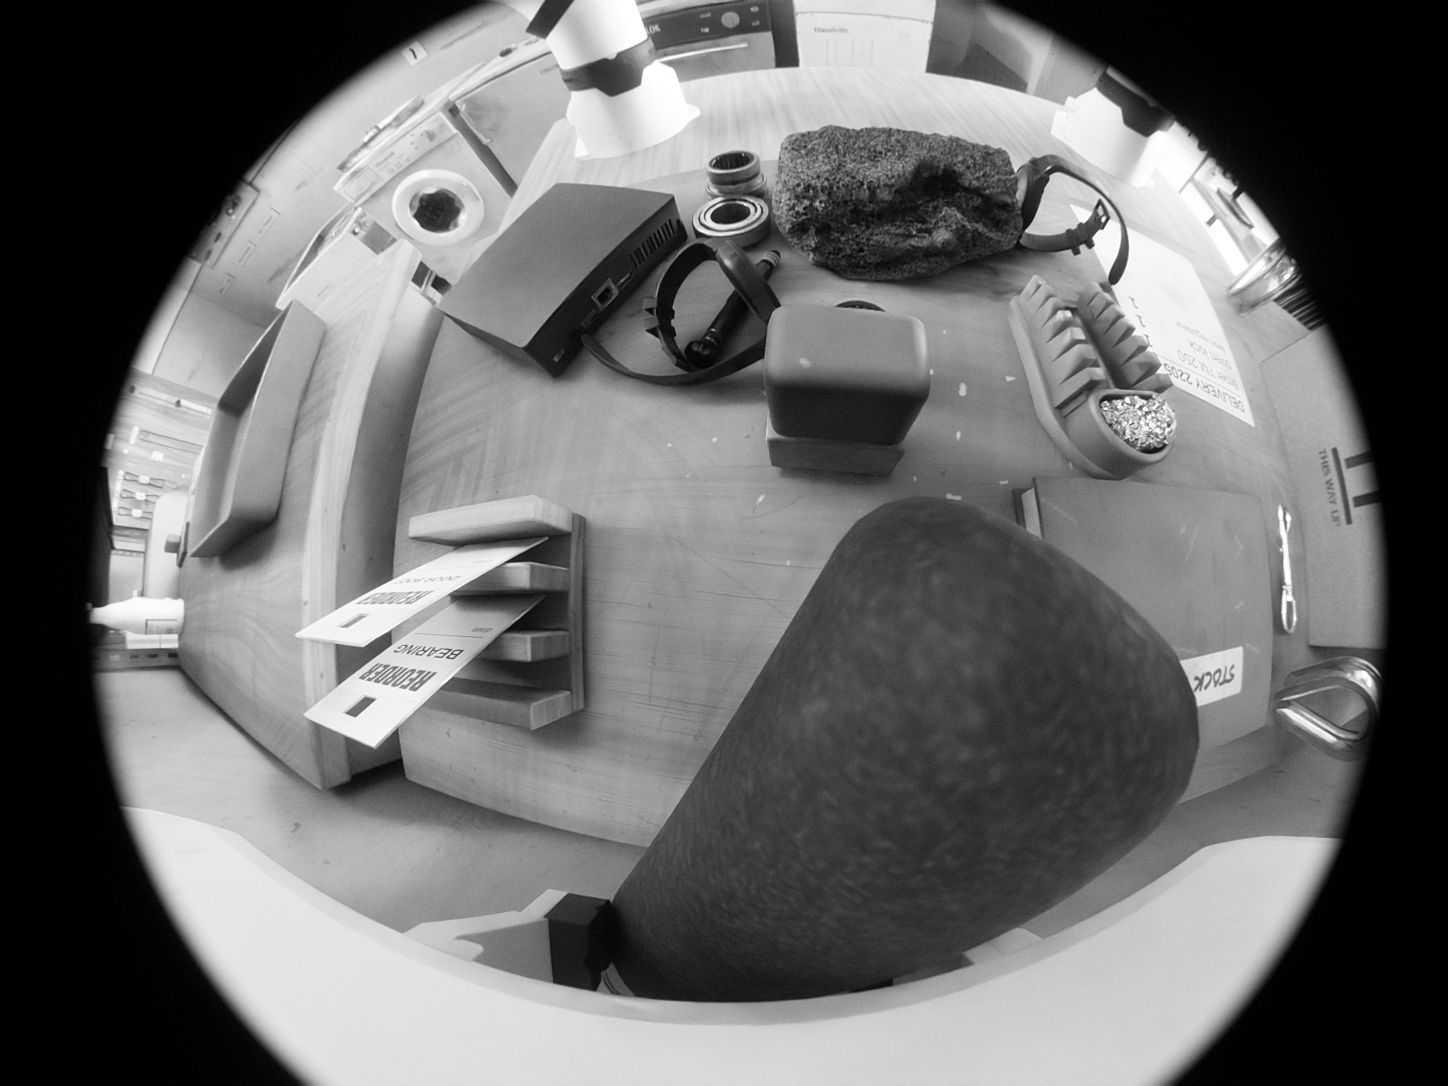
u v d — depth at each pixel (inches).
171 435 29.81
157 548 10.13
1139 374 4.74
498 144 25.70
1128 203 7.64
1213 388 5.11
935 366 6.57
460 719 7.98
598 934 2.35
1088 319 5.41
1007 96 8.47
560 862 6.89
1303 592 4.31
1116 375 5.39
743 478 7.09
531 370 7.99
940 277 6.56
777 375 4.01
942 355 6.55
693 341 6.75
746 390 7.14
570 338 7.26
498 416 8.08
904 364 3.73
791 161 4.94
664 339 6.40
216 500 7.94
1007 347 6.32
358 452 8.03
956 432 6.50
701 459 7.23
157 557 10.20
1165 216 7.13
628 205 6.24
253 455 5.58
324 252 28.55
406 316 8.48
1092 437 5.13
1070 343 4.82
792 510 6.94
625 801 7.26
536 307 6.41
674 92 9.35
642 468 7.40
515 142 26.24
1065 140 7.90
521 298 6.51
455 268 46.82
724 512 7.12
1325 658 3.85
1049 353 5.43
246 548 7.48
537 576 5.98
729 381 7.20
